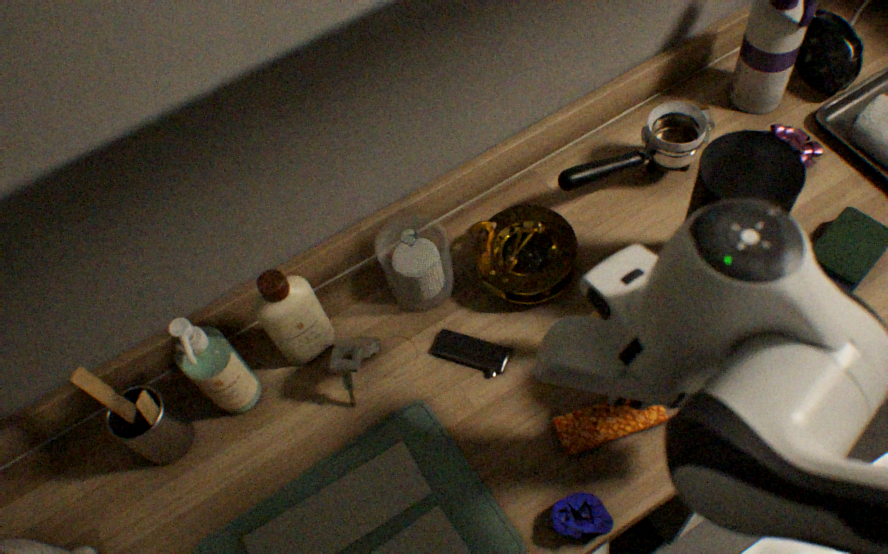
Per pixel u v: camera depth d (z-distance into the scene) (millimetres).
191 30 282
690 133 958
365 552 786
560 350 658
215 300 904
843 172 964
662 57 1018
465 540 781
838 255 869
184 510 834
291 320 825
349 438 855
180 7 273
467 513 795
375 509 806
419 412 858
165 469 860
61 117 279
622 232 955
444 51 810
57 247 722
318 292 959
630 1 917
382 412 866
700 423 463
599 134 1040
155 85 291
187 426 861
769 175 797
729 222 490
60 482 866
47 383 851
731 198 856
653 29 983
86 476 866
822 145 989
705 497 466
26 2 243
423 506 804
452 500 803
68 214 702
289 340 853
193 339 767
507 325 906
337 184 871
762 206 488
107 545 823
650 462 804
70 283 764
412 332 915
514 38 854
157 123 683
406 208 942
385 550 784
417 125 871
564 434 815
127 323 851
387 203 946
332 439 856
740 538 1584
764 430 448
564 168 1017
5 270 708
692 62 1055
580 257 943
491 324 909
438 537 784
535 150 1003
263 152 776
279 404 886
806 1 860
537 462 817
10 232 681
